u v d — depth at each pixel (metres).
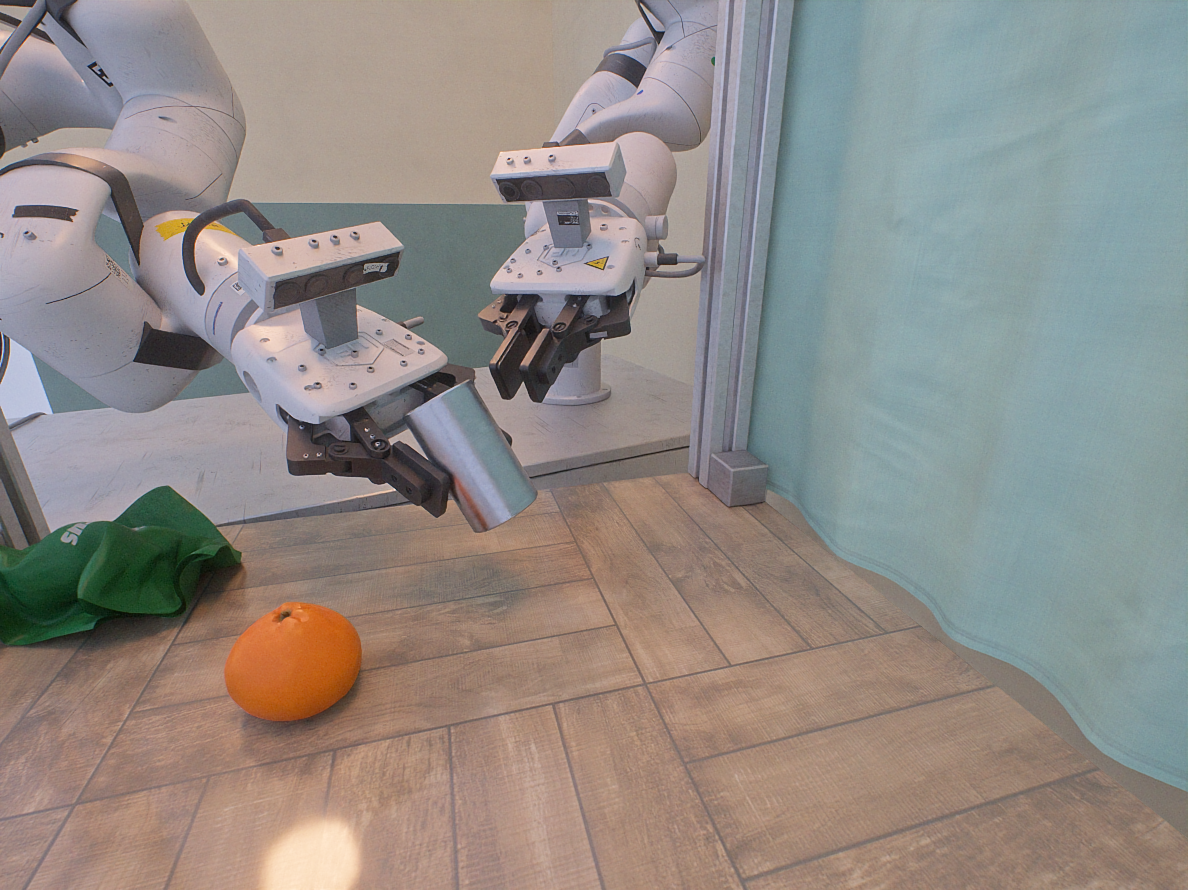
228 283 0.369
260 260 0.295
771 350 0.493
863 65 0.367
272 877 0.212
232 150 0.503
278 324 0.360
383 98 2.046
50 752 0.263
